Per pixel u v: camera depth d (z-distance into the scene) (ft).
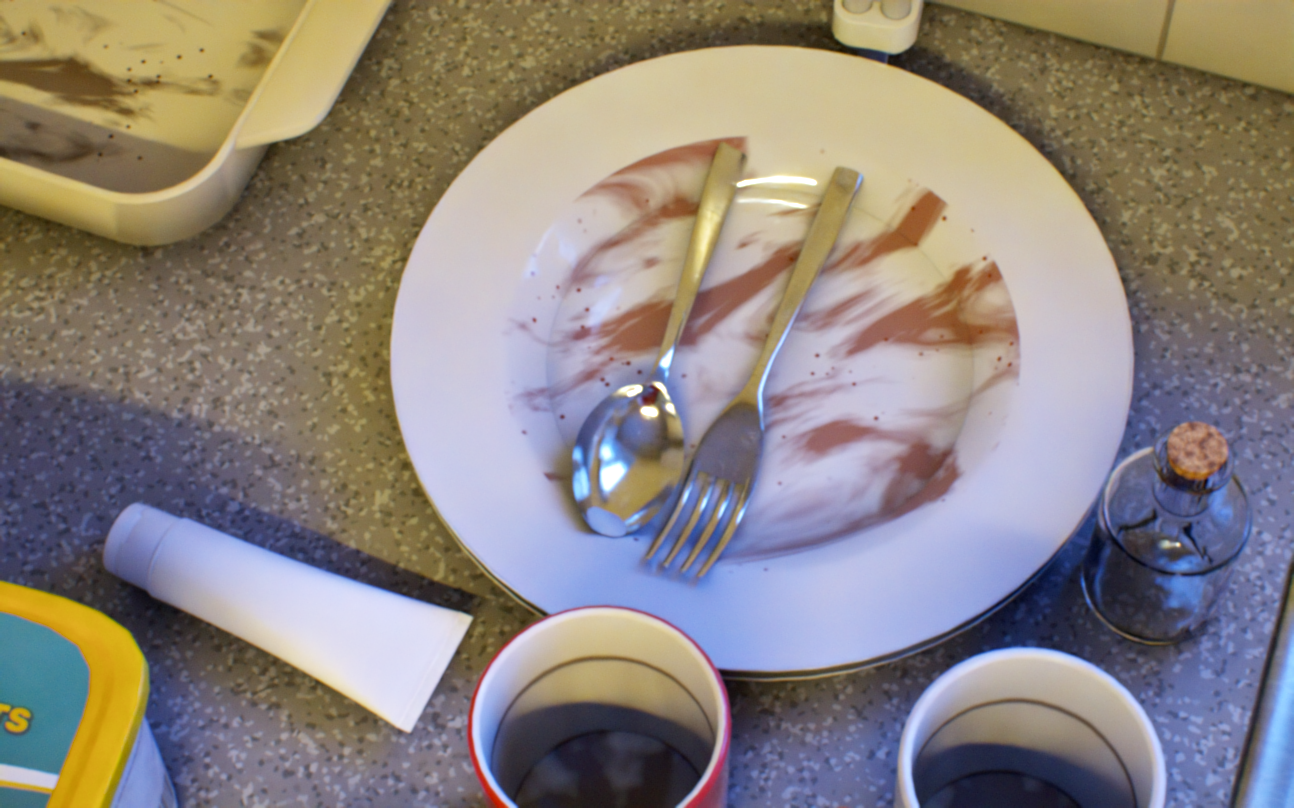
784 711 2.731
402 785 2.696
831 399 2.898
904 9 3.089
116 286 3.061
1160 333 2.982
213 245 3.090
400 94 3.211
